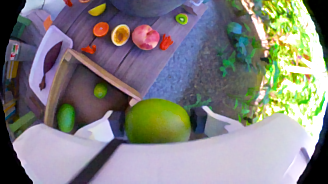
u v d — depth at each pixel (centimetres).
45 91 22.8
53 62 21.5
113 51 33.4
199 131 7.5
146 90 40.1
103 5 23.9
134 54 36.4
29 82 15.6
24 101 36.3
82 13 24.8
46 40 19.0
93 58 31.0
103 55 32.3
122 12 31.4
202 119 7.2
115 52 33.7
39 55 18.4
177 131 6.3
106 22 30.1
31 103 16.0
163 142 5.9
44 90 22.5
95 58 31.3
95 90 28.3
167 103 7.5
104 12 28.7
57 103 22.7
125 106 36.7
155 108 6.8
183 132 6.5
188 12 39.4
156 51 39.1
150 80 40.1
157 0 20.9
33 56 40.8
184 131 6.6
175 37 40.9
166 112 6.7
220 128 6.2
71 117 24.7
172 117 6.6
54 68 24.1
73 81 28.0
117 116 7.2
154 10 28.1
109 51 32.8
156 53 39.3
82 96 30.1
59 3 15.8
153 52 38.8
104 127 6.3
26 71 36.7
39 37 41.3
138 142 6.0
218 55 150.0
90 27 28.0
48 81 23.3
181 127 6.5
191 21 42.4
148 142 5.8
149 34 30.3
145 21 35.4
